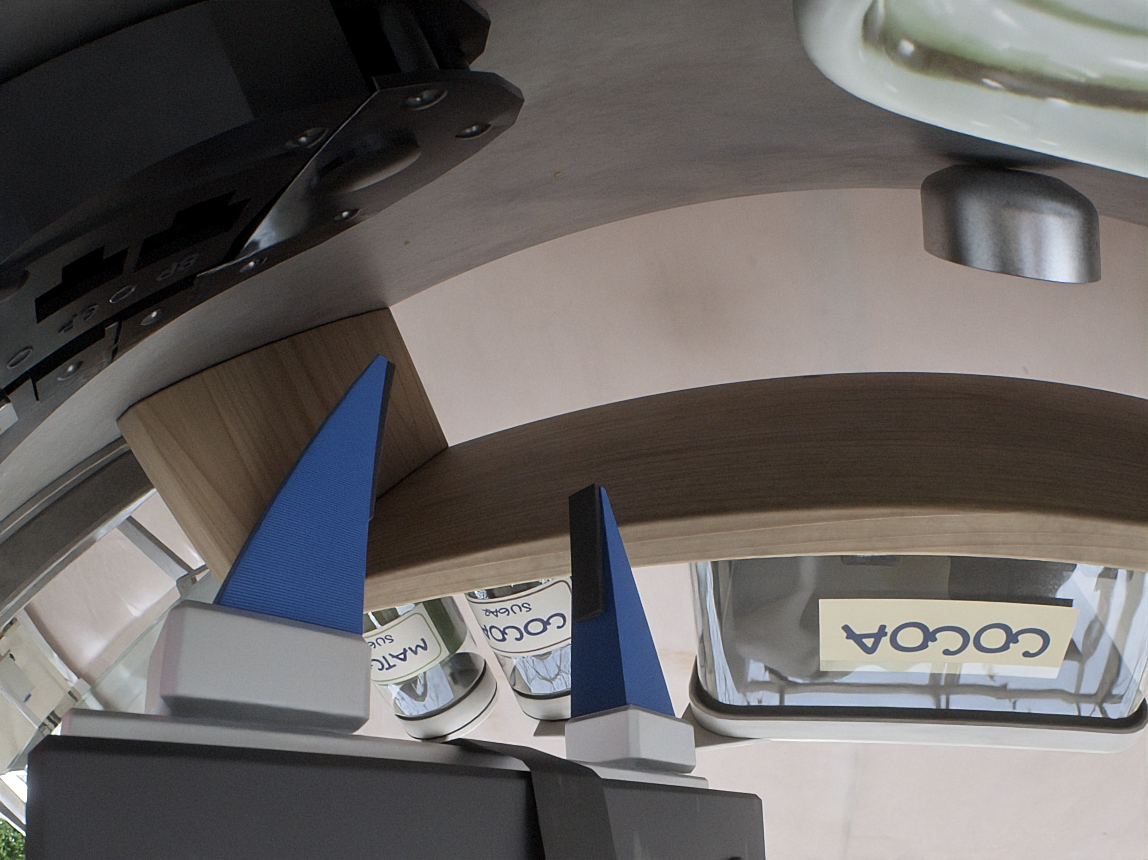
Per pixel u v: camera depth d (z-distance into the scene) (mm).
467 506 186
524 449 229
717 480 139
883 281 228
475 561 154
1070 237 65
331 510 59
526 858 64
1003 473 110
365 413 63
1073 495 97
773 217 214
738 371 304
